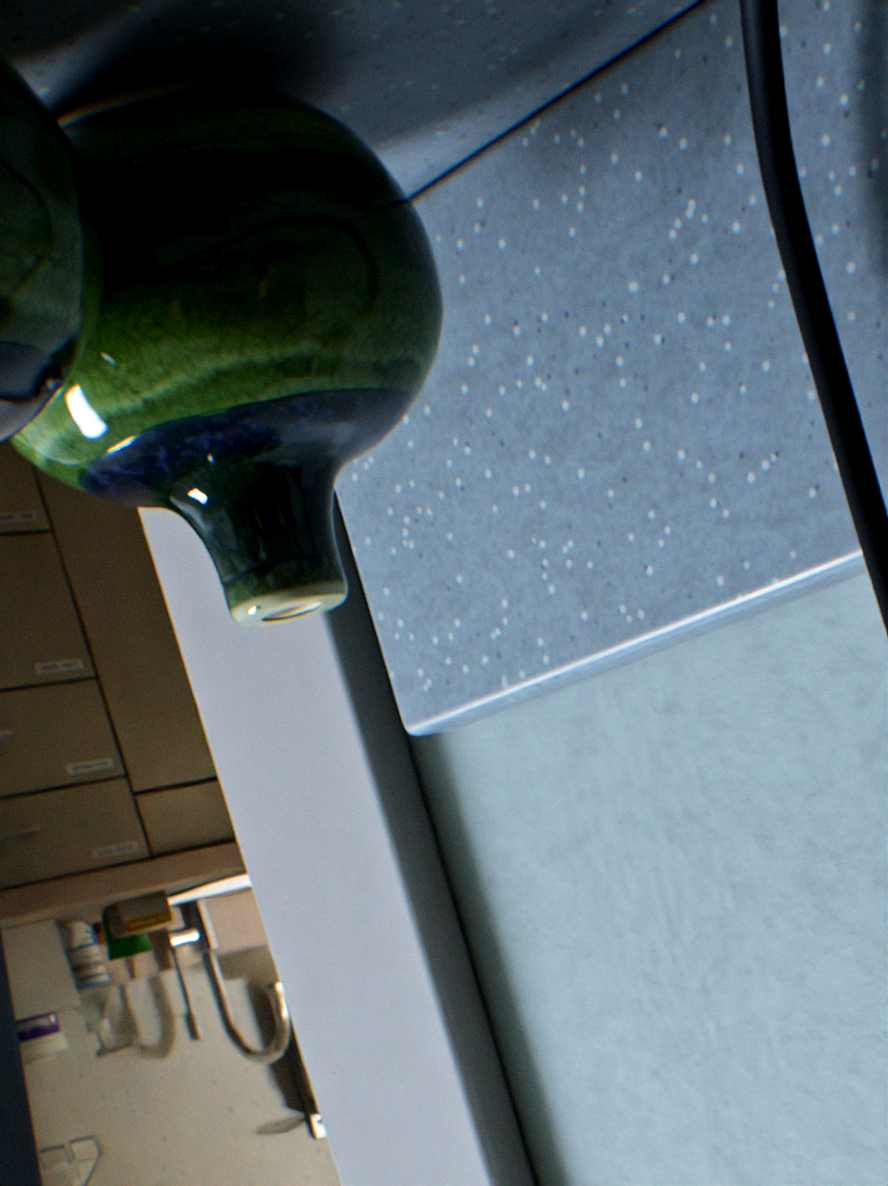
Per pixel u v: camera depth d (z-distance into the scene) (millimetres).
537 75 379
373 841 489
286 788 505
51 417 339
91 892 2751
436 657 450
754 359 375
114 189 322
